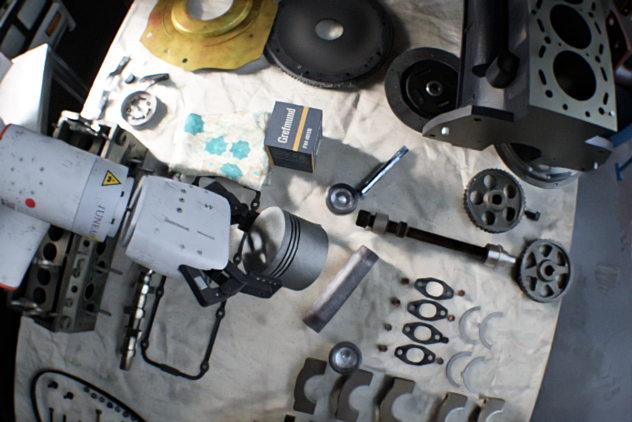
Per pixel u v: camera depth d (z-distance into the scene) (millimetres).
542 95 529
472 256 824
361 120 878
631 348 1515
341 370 739
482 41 663
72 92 1117
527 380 773
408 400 770
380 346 791
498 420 758
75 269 699
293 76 888
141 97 880
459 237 832
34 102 875
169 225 401
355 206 798
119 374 775
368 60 884
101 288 804
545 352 783
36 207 342
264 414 764
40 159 336
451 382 774
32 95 879
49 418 746
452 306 805
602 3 1885
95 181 362
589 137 582
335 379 779
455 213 841
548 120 565
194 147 824
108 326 794
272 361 785
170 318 799
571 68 579
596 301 1563
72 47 1793
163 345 788
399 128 875
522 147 839
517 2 618
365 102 886
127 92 893
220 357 785
